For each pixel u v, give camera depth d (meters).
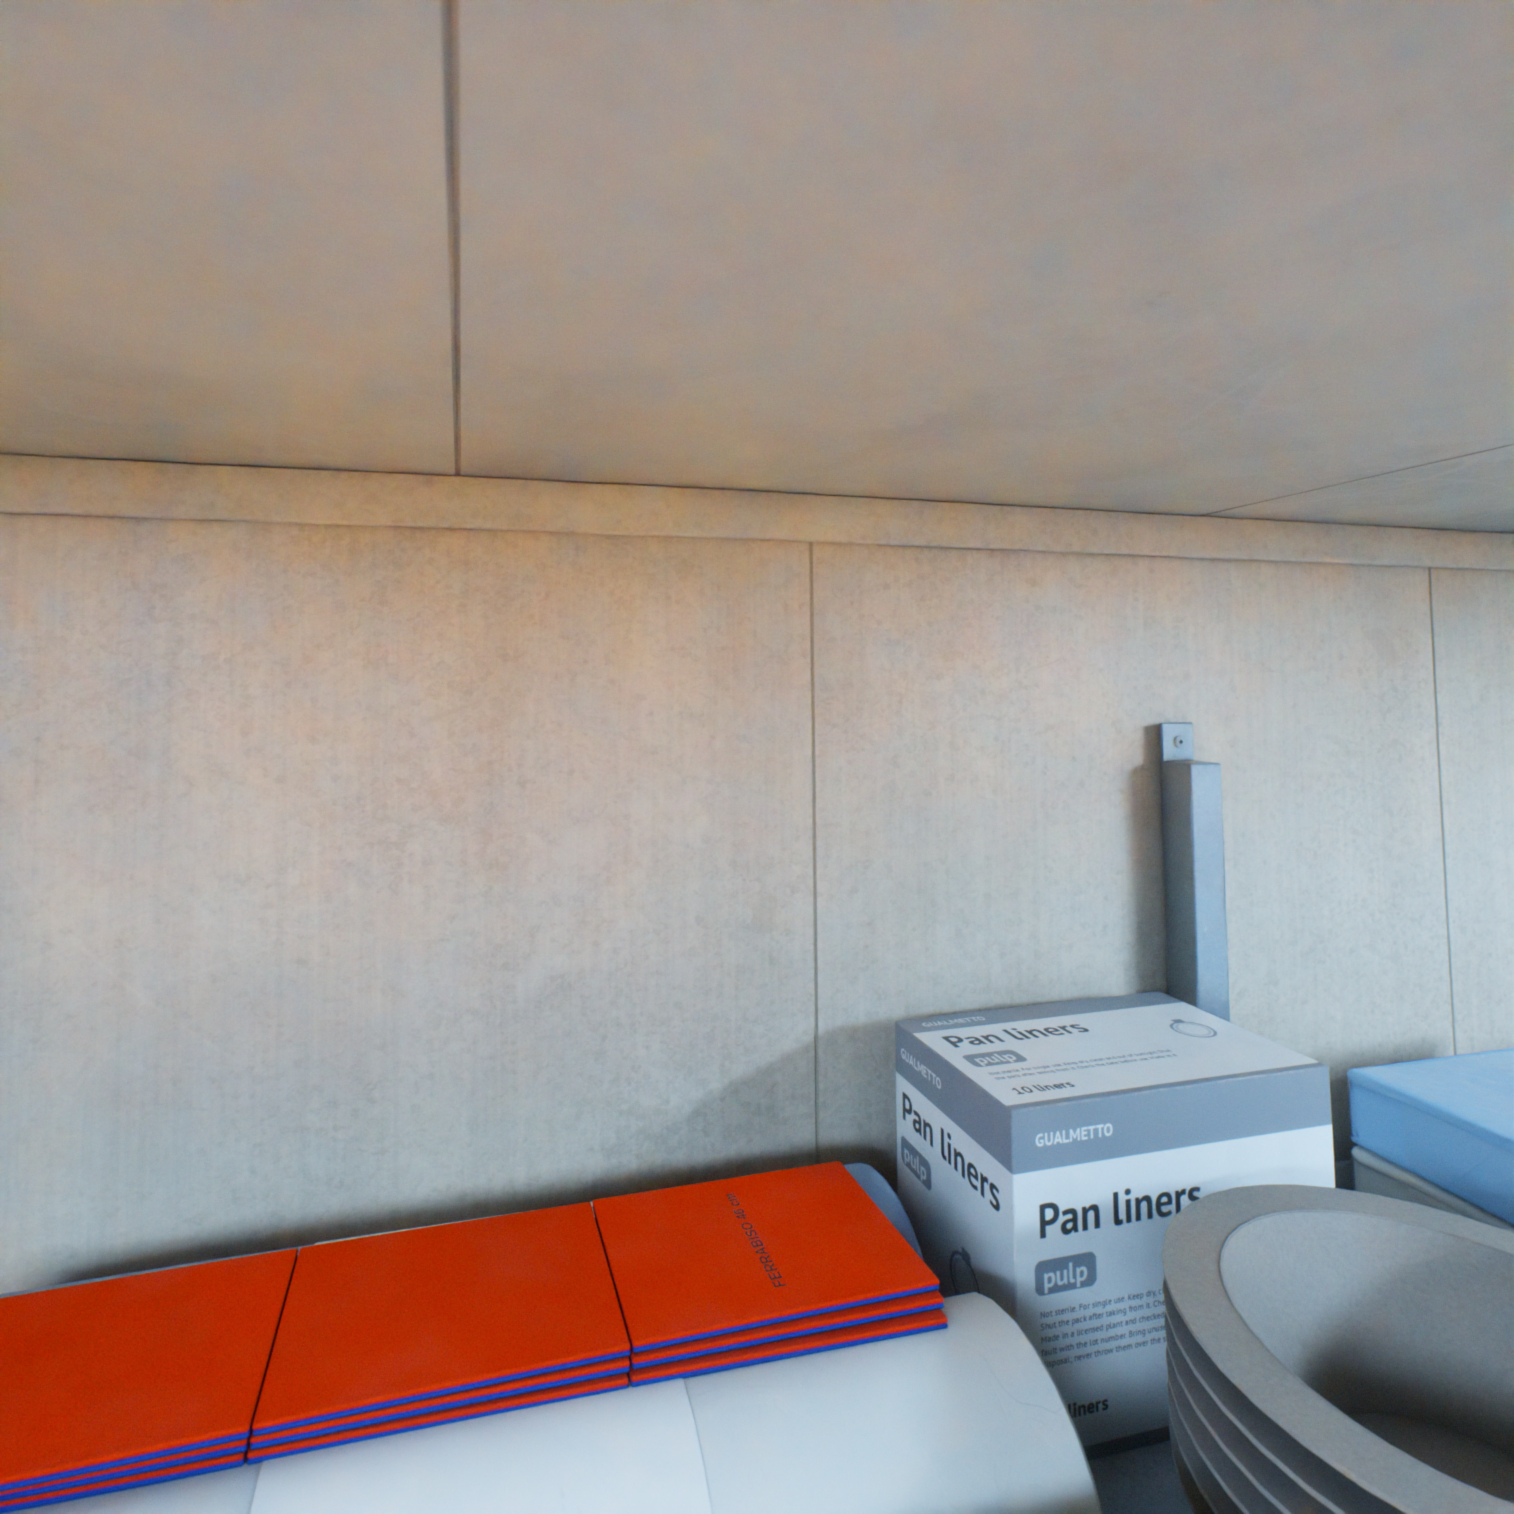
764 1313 0.391
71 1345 0.375
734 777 0.602
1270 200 0.243
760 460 0.529
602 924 0.575
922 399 0.415
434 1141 0.542
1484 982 0.761
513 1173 0.553
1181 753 0.680
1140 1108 0.483
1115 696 0.682
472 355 0.356
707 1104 0.586
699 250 0.271
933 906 0.634
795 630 0.618
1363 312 0.317
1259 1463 0.328
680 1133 0.581
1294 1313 0.413
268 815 0.528
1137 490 0.612
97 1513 0.314
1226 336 0.339
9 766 0.495
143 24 0.176
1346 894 0.729
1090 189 0.237
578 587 0.582
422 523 0.553
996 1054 0.534
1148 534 0.690
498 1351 0.370
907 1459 0.351
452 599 0.561
